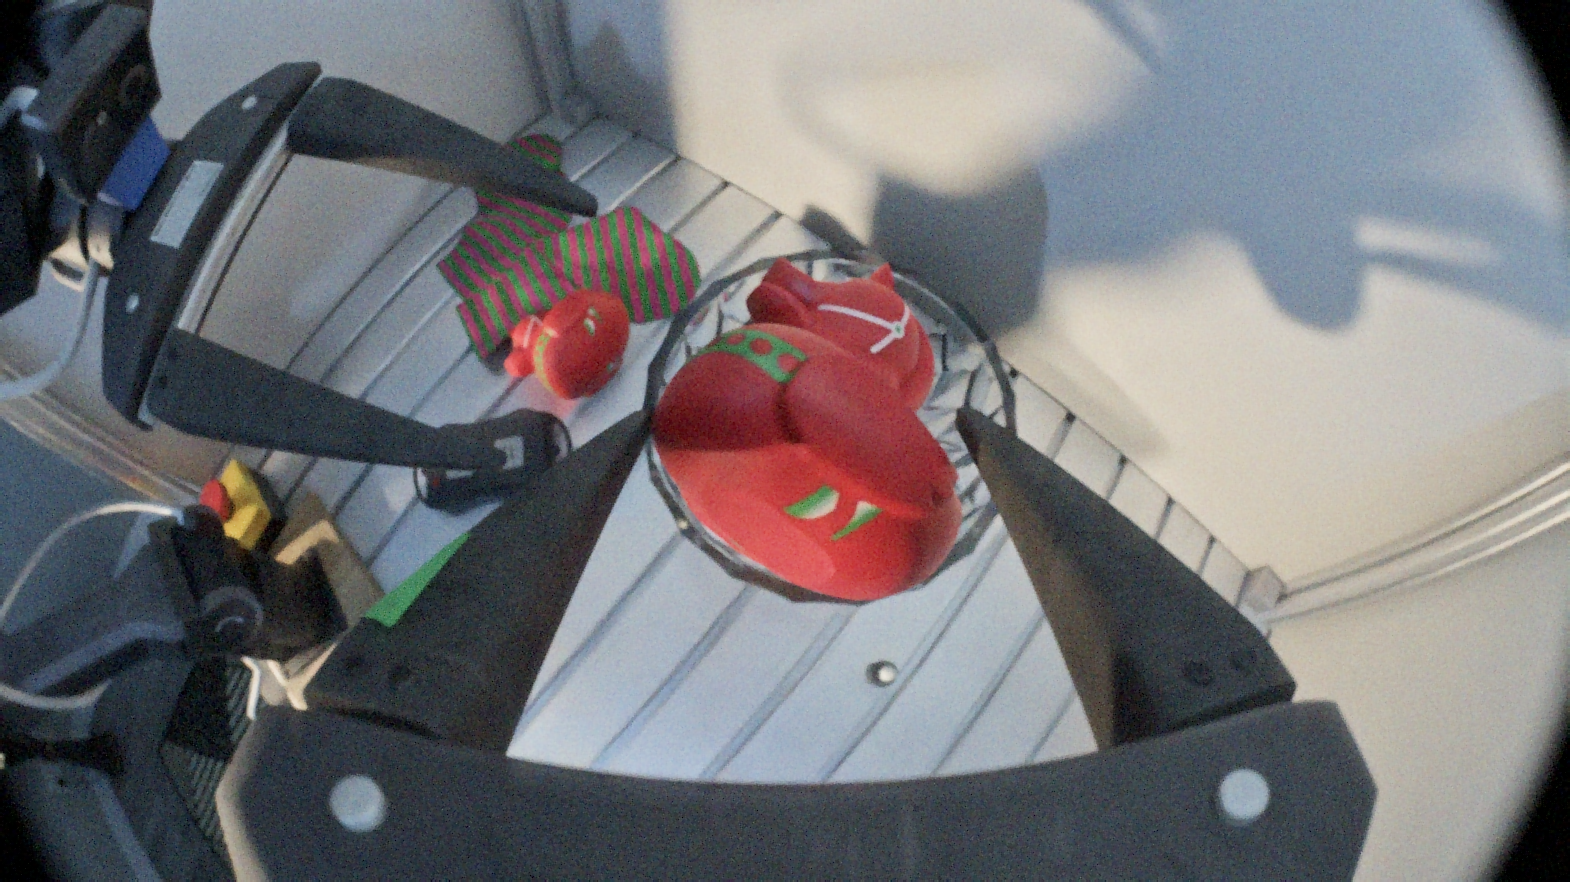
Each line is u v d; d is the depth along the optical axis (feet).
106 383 0.284
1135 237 0.992
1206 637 0.201
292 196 1.222
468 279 1.637
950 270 1.462
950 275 1.477
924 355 0.620
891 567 0.481
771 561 0.525
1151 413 1.307
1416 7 0.218
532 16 1.440
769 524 0.484
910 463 0.441
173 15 0.503
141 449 1.048
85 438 0.753
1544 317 0.251
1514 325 0.328
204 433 0.354
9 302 0.200
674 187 1.764
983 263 1.362
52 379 0.294
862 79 1.144
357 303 1.623
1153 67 0.691
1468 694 0.397
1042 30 0.783
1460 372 0.493
